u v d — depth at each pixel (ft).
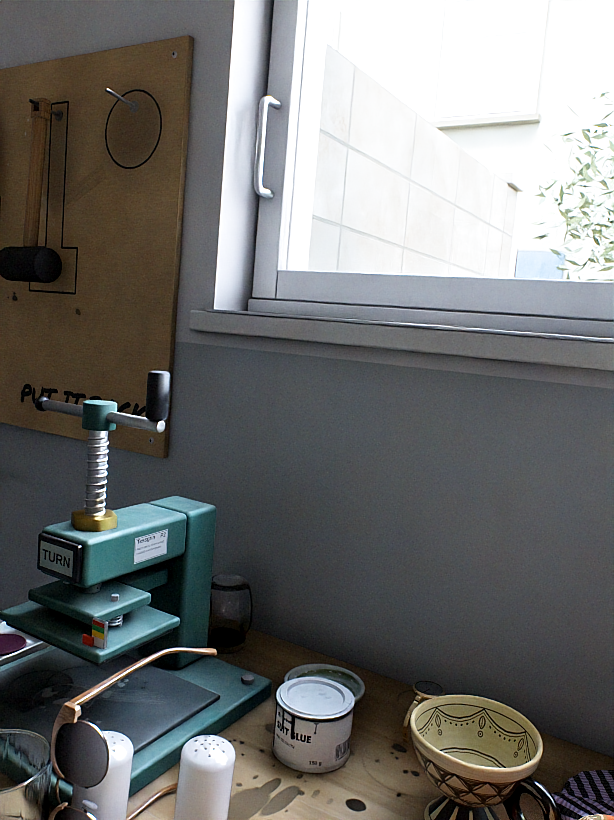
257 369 3.267
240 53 3.305
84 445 3.899
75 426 3.873
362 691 2.698
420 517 2.884
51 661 2.702
